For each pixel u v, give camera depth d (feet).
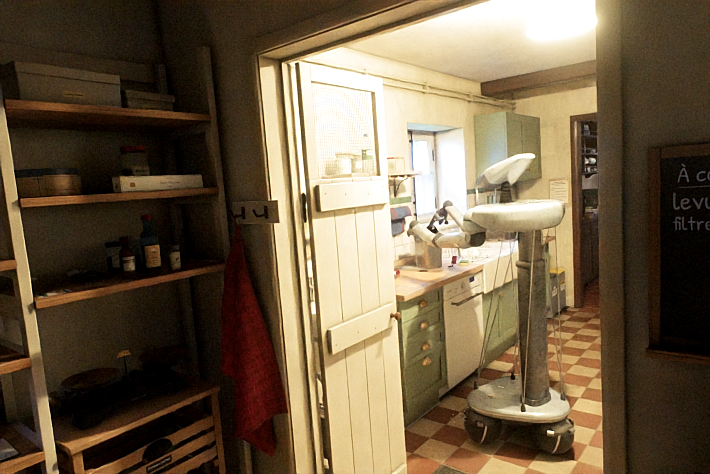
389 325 7.205
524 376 9.114
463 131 15.829
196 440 5.727
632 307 3.427
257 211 5.707
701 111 3.042
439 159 16.453
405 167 13.256
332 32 4.814
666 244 3.216
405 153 13.246
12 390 5.180
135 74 6.269
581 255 18.282
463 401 11.433
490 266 12.701
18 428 5.035
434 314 10.832
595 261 22.033
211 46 5.922
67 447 4.693
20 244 4.361
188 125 6.041
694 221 3.105
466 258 13.218
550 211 8.547
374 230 7.004
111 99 5.238
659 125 3.187
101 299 6.027
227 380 6.653
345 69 11.274
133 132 6.303
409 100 13.357
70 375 5.769
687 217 3.125
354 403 6.681
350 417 6.620
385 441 7.277
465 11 9.396
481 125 16.269
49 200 4.509
